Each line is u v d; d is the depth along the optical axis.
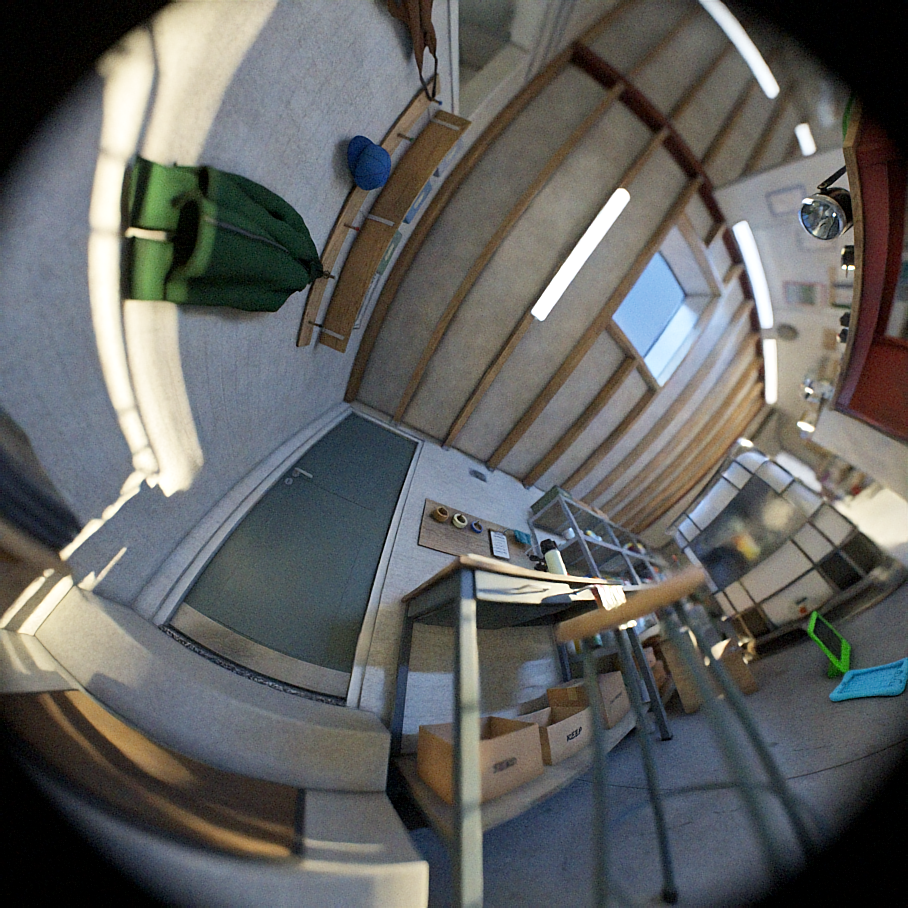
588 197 0.755
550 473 2.530
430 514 1.335
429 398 1.960
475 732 0.195
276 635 0.434
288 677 0.348
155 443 0.230
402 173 0.424
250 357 0.520
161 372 0.195
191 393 0.320
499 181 0.771
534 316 1.373
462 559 0.522
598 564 1.725
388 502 1.299
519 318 1.506
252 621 0.411
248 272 0.263
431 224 0.998
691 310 1.252
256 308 0.390
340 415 1.642
